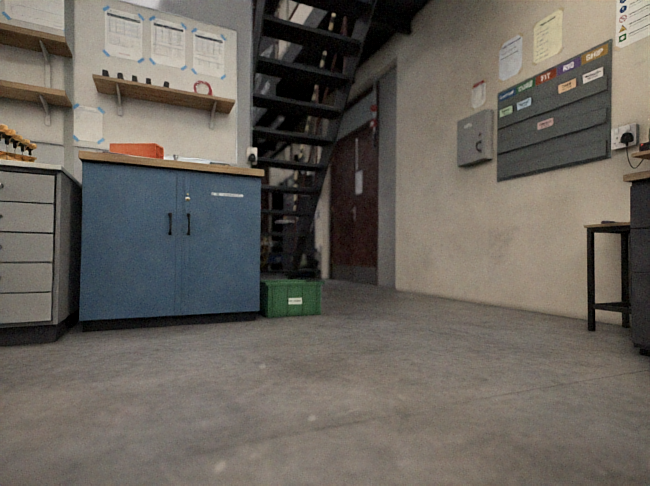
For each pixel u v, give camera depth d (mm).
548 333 2014
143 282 2024
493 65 3191
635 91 2261
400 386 1168
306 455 765
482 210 3260
